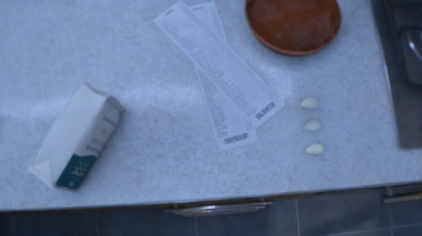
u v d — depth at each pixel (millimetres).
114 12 653
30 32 646
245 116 623
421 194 791
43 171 515
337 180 610
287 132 622
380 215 1510
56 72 632
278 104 628
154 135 617
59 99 624
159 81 632
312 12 652
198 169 609
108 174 605
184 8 655
